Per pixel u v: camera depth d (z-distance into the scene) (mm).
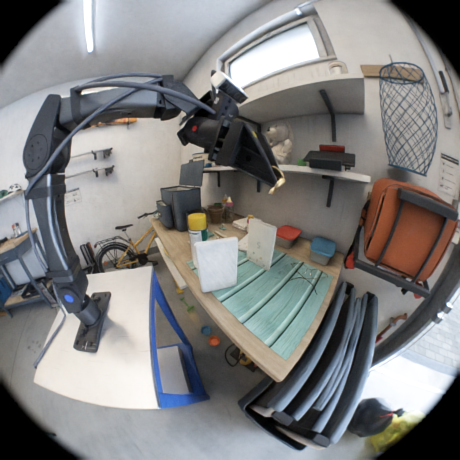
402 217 157
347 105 254
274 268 456
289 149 440
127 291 296
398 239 175
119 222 1441
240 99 186
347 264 343
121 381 85
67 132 97
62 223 122
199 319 967
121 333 178
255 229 441
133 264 1326
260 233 427
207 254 313
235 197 1052
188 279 413
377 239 234
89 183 1047
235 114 233
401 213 158
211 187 1291
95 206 1172
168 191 744
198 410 289
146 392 85
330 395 90
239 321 274
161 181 1681
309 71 323
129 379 96
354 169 382
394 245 187
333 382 119
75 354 79
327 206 520
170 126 1482
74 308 126
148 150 1425
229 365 602
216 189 1231
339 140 392
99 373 77
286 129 448
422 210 99
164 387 309
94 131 873
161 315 959
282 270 442
